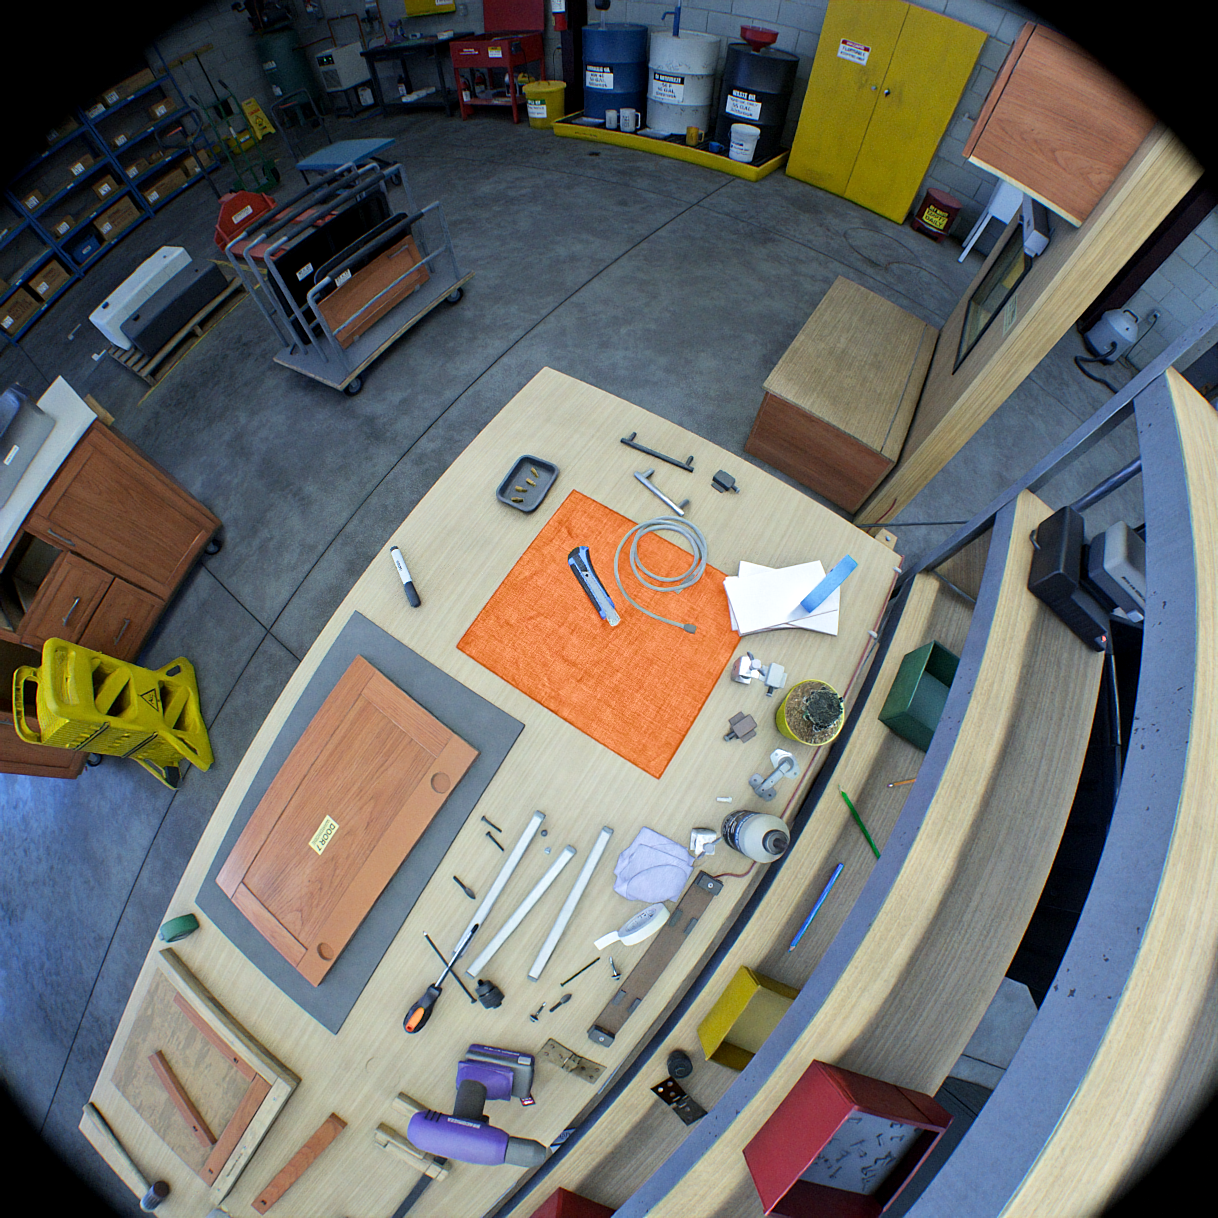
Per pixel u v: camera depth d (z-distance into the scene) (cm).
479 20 257.5
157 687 143.2
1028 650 50.4
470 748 78.2
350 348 198.5
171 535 151.0
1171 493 25.5
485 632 85.9
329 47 306.3
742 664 79.4
